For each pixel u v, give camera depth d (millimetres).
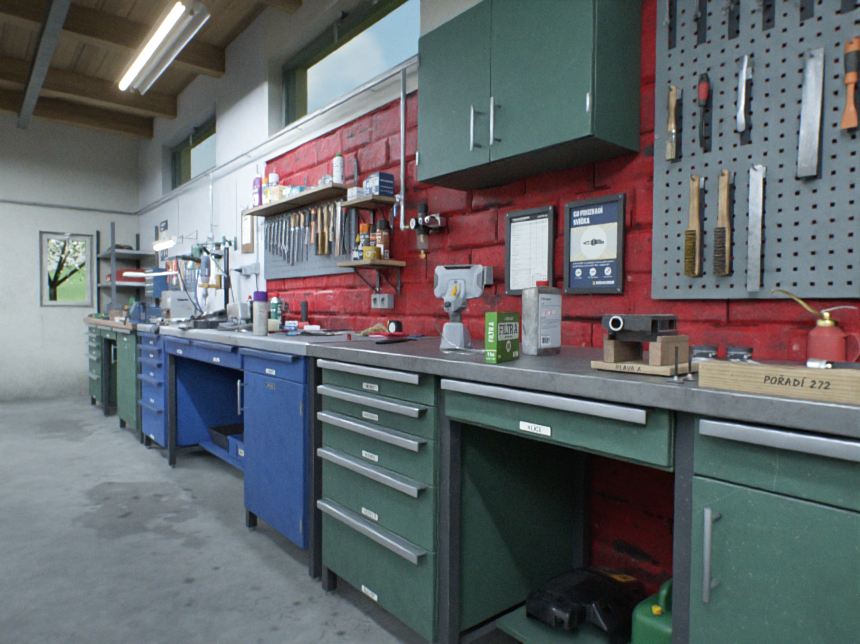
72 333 6395
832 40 1345
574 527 1886
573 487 1889
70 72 4962
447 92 2053
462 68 1990
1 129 5935
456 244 2423
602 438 1089
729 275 1534
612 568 1860
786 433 814
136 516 2729
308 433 2094
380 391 1672
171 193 5496
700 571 944
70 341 6385
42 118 5615
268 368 2309
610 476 1860
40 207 6171
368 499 1730
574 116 1628
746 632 890
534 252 2075
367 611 1893
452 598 1488
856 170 1312
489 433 1621
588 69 1590
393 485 1569
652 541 1750
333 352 1813
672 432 997
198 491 3108
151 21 4082
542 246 2046
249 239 4144
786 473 845
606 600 1505
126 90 5248
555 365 1262
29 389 6152
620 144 1685
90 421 4965
